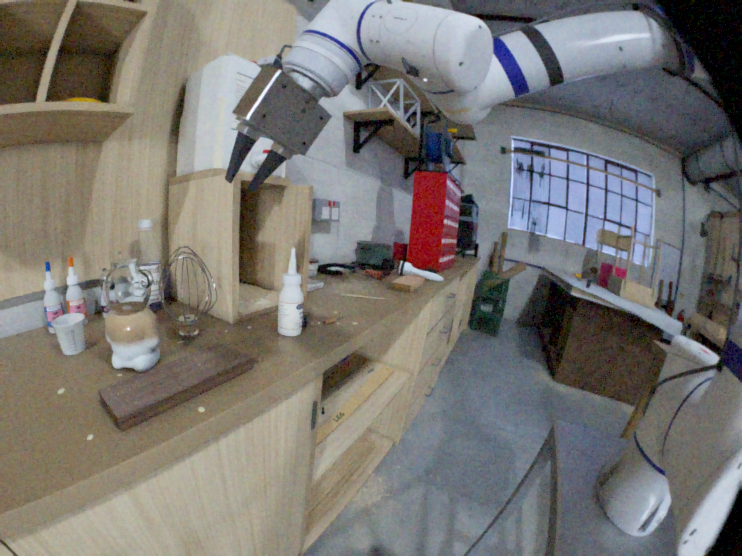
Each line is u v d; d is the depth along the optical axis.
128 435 0.248
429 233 1.307
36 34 0.186
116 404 0.265
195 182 0.549
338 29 0.249
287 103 0.317
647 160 1.548
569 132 2.383
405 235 2.050
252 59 0.673
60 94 0.339
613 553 0.127
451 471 1.224
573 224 2.832
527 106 2.673
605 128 1.924
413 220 1.341
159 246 0.657
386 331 1.250
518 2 1.129
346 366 1.238
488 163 3.381
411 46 0.207
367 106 1.263
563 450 0.366
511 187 3.313
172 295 0.704
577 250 2.819
